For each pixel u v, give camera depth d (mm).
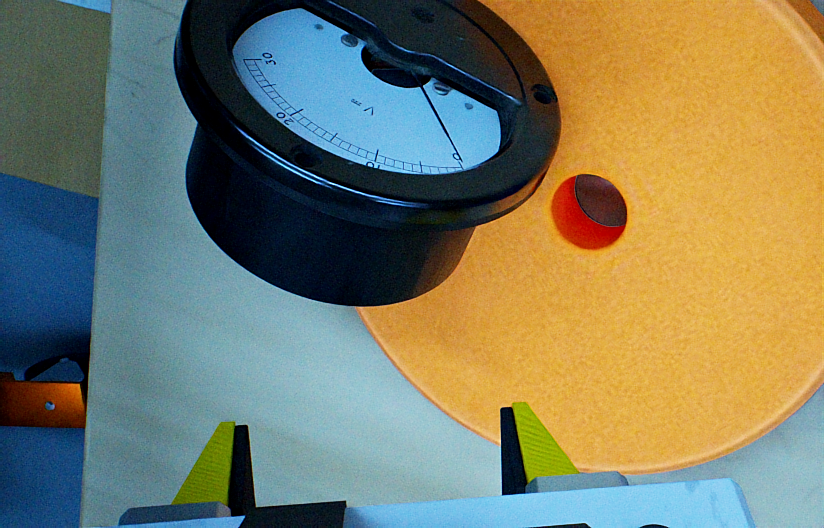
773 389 453
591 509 233
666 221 445
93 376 525
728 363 454
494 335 466
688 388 459
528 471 264
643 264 450
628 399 463
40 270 1535
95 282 514
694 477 492
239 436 273
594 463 472
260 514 222
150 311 513
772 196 437
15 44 1005
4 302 1554
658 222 445
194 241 502
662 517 232
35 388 1460
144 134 494
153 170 497
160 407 523
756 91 429
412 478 512
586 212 473
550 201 450
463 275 462
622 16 430
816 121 428
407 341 472
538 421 279
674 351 456
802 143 430
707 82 431
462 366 471
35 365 1525
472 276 462
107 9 984
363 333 500
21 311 1553
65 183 1028
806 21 424
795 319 446
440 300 466
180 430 524
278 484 523
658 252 448
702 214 442
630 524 230
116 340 519
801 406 478
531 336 464
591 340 460
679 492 238
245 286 503
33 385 1459
